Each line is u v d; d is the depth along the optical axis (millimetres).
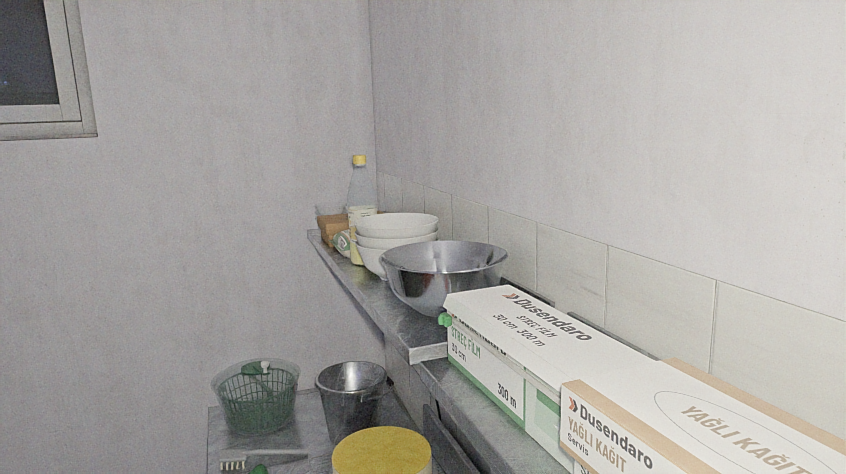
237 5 1804
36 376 1815
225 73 1830
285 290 2027
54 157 1718
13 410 1812
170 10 1746
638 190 781
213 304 1954
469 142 1281
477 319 765
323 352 2118
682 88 691
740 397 490
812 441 424
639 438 436
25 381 1807
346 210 2045
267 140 1911
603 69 824
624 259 821
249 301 1992
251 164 1908
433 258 1198
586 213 897
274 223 1970
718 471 393
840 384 544
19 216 1717
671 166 720
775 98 579
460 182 1351
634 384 519
